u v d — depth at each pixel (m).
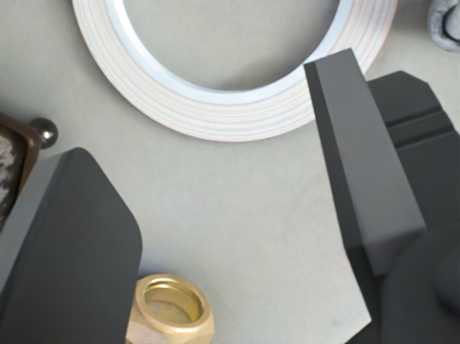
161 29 0.177
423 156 0.052
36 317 0.058
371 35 0.153
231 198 0.190
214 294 0.206
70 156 0.076
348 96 0.058
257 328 0.205
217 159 0.187
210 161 0.188
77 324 0.065
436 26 0.128
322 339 0.198
